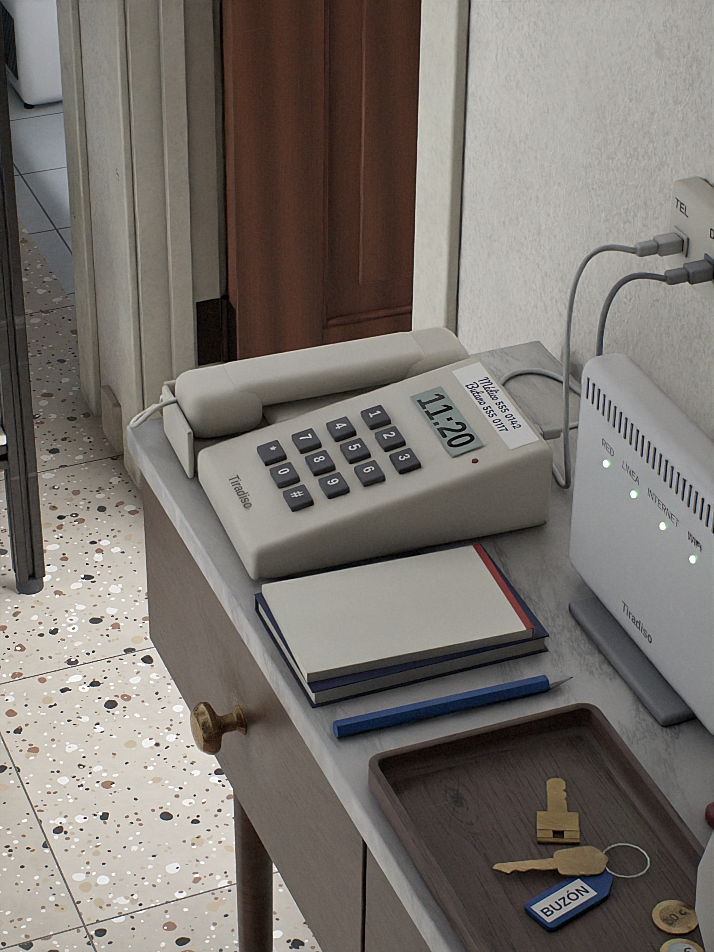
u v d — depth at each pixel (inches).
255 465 57.89
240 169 105.10
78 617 106.40
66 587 108.32
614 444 52.09
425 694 52.49
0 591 107.99
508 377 63.90
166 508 59.53
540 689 52.38
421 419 58.35
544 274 66.04
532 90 64.27
